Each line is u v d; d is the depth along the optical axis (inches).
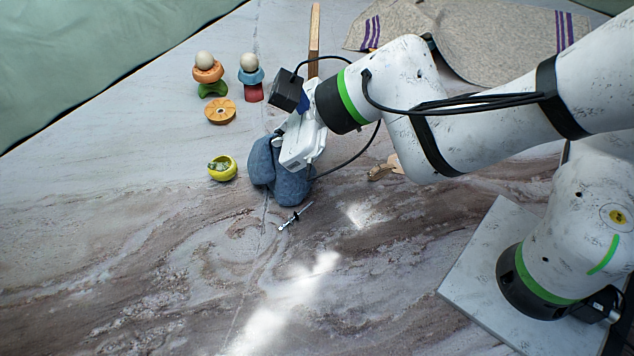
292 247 32.42
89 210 33.94
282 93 26.10
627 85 14.63
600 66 15.22
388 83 23.65
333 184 35.91
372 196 35.28
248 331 28.69
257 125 39.65
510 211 33.88
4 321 28.67
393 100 23.69
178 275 30.91
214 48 46.11
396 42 23.70
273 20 49.30
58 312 29.13
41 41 34.66
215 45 46.42
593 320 27.50
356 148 38.26
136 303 29.64
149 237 32.66
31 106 37.02
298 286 30.62
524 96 16.96
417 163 23.62
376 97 24.45
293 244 32.57
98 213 33.80
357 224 33.70
